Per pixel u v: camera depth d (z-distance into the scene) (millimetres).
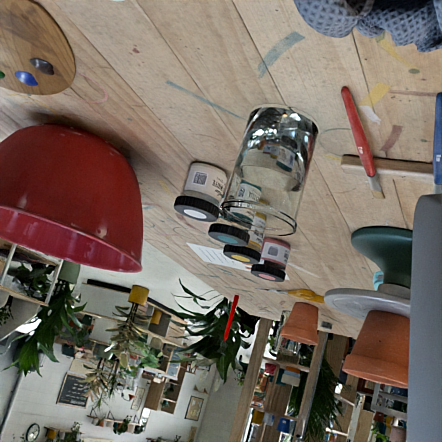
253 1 502
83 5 577
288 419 4423
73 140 851
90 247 1041
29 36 656
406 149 672
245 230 993
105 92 746
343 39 517
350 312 1013
